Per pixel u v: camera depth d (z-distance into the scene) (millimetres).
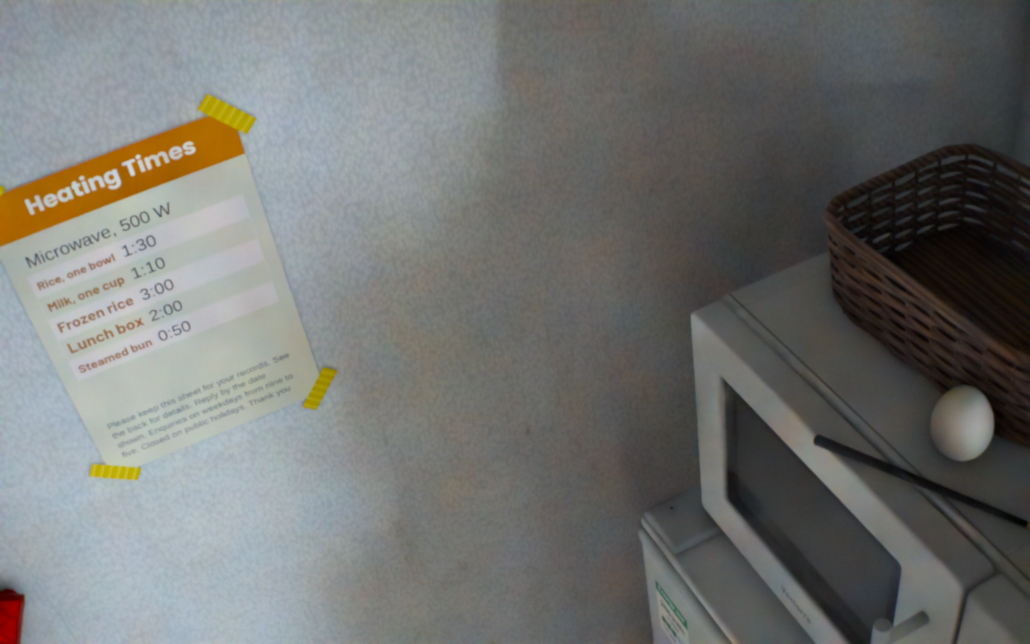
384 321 1027
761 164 1122
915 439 762
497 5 905
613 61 982
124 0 773
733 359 864
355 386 1053
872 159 1188
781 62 1063
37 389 908
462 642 1328
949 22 1129
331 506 1121
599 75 984
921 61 1142
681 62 1013
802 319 877
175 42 807
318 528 1129
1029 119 1240
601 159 1034
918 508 717
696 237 1138
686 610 1037
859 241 805
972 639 674
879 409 790
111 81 801
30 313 868
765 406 841
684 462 1323
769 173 1134
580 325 1134
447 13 890
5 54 754
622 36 972
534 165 1006
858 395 804
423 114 931
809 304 890
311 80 871
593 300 1123
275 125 878
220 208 894
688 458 1322
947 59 1157
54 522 986
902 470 734
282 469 1068
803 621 926
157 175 855
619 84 998
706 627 997
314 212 936
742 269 1191
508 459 1193
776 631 954
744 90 1062
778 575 941
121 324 910
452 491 1183
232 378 987
